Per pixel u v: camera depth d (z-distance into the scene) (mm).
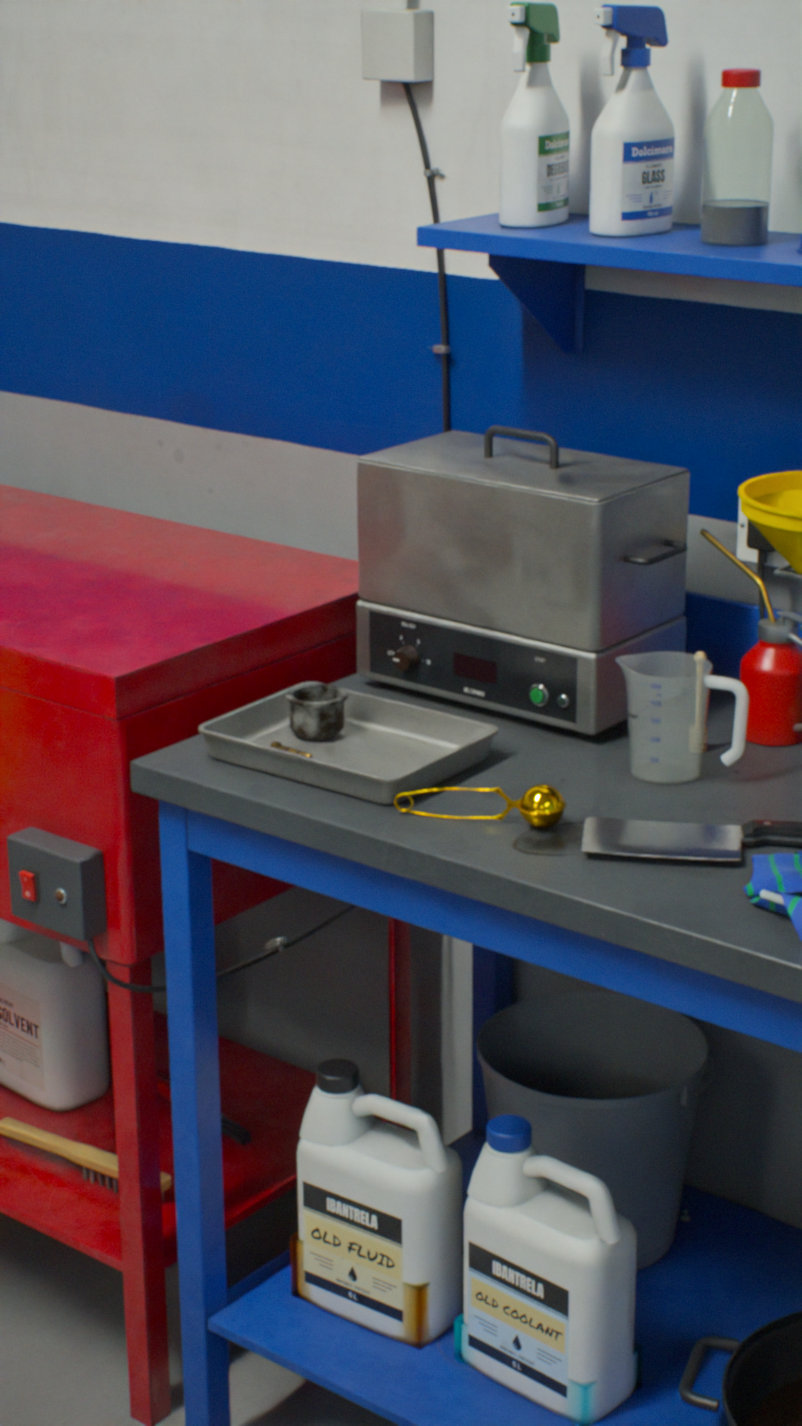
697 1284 2706
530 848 2207
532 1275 2439
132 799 2546
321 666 2760
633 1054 2859
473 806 2311
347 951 3220
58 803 2601
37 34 3131
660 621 2527
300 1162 2617
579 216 2629
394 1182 2537
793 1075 2785
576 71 2607
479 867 2165
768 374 2552
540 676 2490
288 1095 3149
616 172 2437
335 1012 3268
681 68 2521
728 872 2150
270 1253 3169
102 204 3138
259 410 3054
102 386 3233
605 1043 2869
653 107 2444
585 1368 2434
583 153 2629
